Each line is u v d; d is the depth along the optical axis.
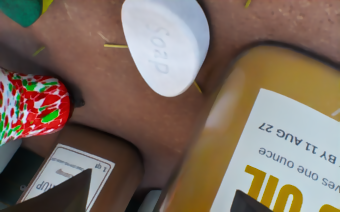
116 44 0.382
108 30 0.371
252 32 0.309
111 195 0.486
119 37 0.373
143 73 0.344
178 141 0.468
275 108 0.274
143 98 0.431
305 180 0.256
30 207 0.126
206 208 0.245
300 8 0.278
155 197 0.572
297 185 0.253
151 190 0.587
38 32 0.416
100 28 0.374
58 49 0.424
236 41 0.322
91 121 0.513
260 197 0.246
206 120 0.301
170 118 0.439
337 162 0.265
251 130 0.266
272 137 0.264
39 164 0.663
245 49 0.324
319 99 0.285
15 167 0.657
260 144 0.262
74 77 0.453
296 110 0.275
